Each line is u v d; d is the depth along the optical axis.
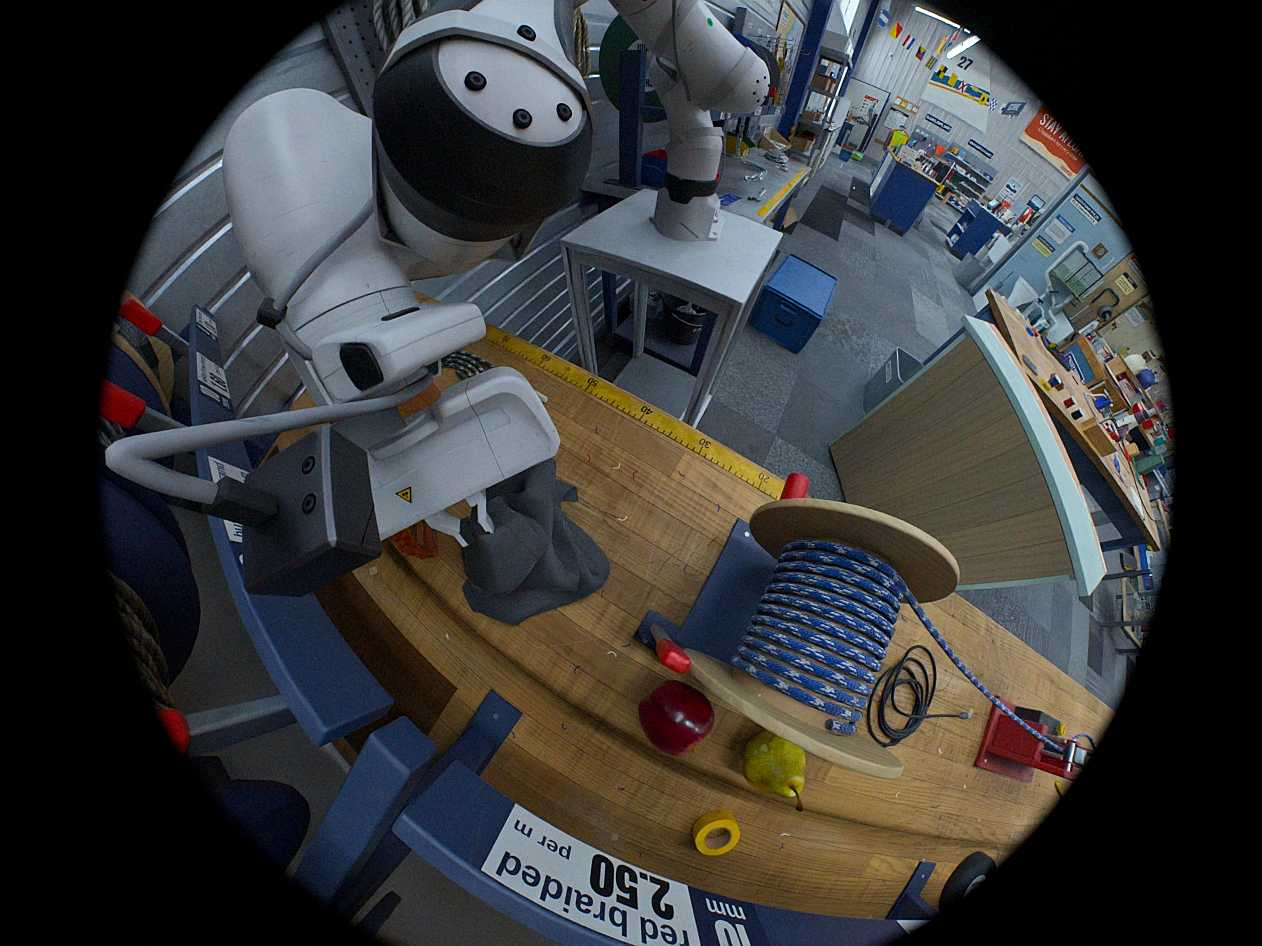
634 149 0.650
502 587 0.254
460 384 0.188
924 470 0.837
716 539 0.369
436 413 0.165
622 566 0.353
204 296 0.198
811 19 1.007
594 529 0.369
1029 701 0.237
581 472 0.397
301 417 0.060
